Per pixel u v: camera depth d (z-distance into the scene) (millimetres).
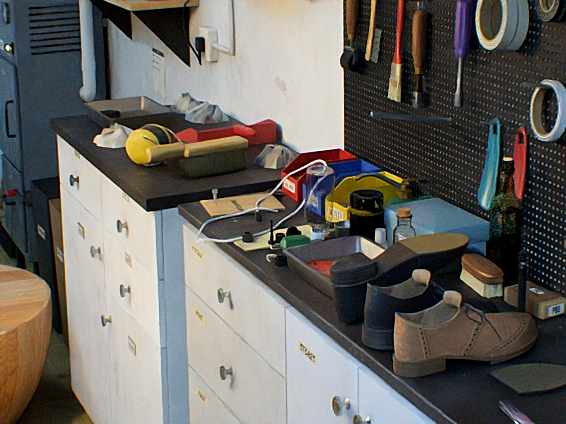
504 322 1996
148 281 3056
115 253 3323
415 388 1896
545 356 2002
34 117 4946
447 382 1915
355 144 2984
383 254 2204
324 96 3188
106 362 3539
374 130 2888
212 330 2754
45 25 4895
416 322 1985
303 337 2277
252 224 2720
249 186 3042
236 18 3706
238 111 3769
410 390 1898
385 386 2000
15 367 3727
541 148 2274
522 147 2323
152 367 3101
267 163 3186
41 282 4076
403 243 2214
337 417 2172
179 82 4264
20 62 4880
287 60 3385
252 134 3285
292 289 2323
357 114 2958
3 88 5104
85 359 3782
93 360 3686
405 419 1932
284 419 2406
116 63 4977
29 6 4853
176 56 4266
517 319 2015
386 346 2030
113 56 5008
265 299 2435
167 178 3105
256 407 2544
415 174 2724
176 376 3054
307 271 2339
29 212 5011
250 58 3635
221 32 3836
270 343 2434
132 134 3206
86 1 4847
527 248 2349
